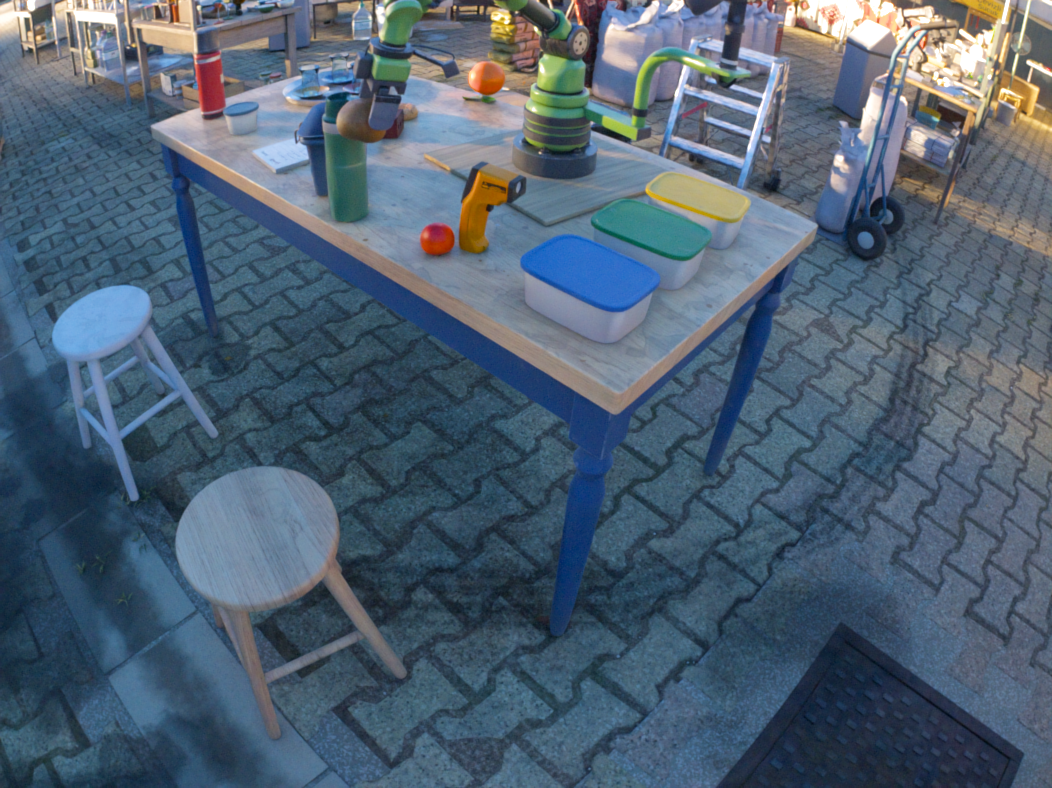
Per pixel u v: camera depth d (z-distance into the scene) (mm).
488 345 1077
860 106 4564
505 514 1670
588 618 1458
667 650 1400
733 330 2307
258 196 1309
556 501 1708
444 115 1615
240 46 5417
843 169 2738
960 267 2902
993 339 2432
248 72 4634
